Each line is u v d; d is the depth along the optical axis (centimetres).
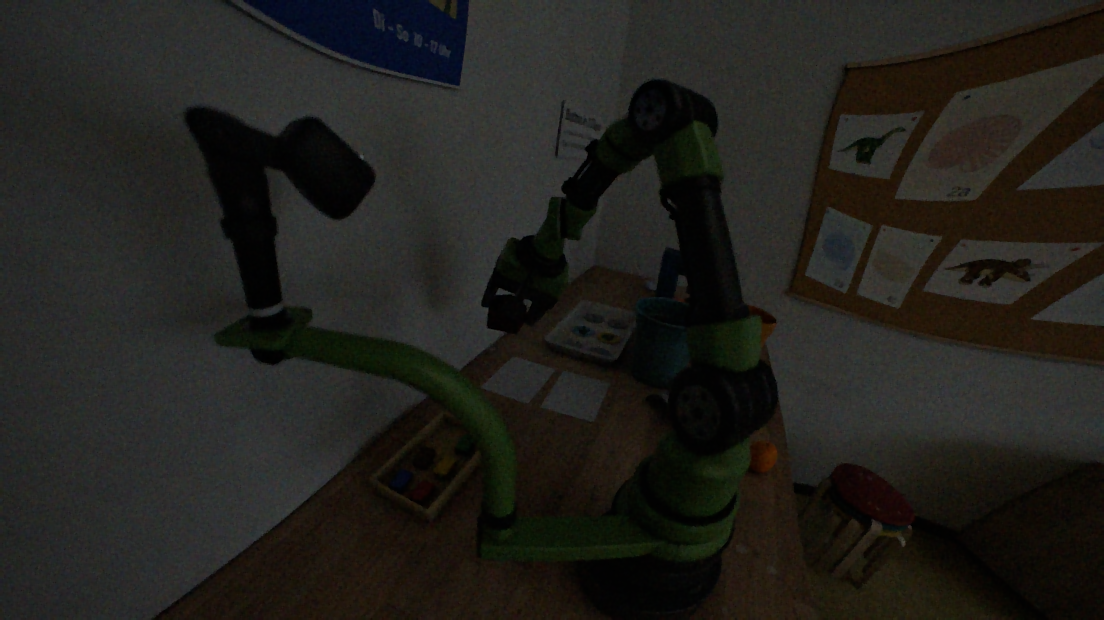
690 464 31.5
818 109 113.5
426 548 43.1
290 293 37.5
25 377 23.9
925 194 110.8
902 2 100.3
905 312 125.8
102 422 26.3
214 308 29.5
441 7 43.1
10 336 23.2
